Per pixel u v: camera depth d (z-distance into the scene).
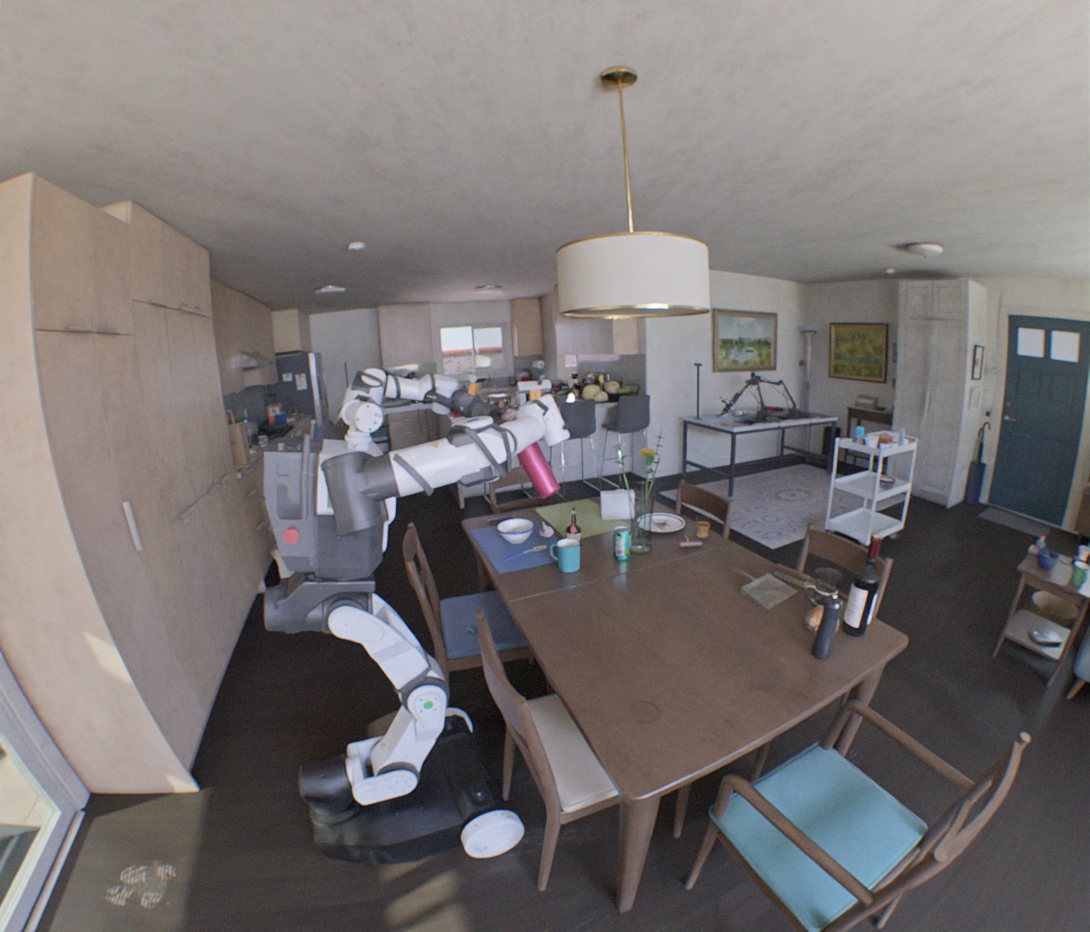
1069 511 2.673
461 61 0.993
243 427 2.953
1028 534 2.810
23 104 0.478
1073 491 2.624
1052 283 2.491
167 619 1.475
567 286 1.218
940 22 0.532
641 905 0.987
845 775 0.908
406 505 4.705
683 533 1.850
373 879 1.069
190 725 1.409
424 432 7.088
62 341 0.934
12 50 0.328
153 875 0.862
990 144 0.988
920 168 1.404
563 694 0.997
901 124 1.093
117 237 1.203
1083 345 2.339
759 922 0.859
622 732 0.869
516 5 0.759
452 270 4.436
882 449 2.678
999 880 0.671
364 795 1.142
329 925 0.883
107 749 1.099
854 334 4.941
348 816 1.141
